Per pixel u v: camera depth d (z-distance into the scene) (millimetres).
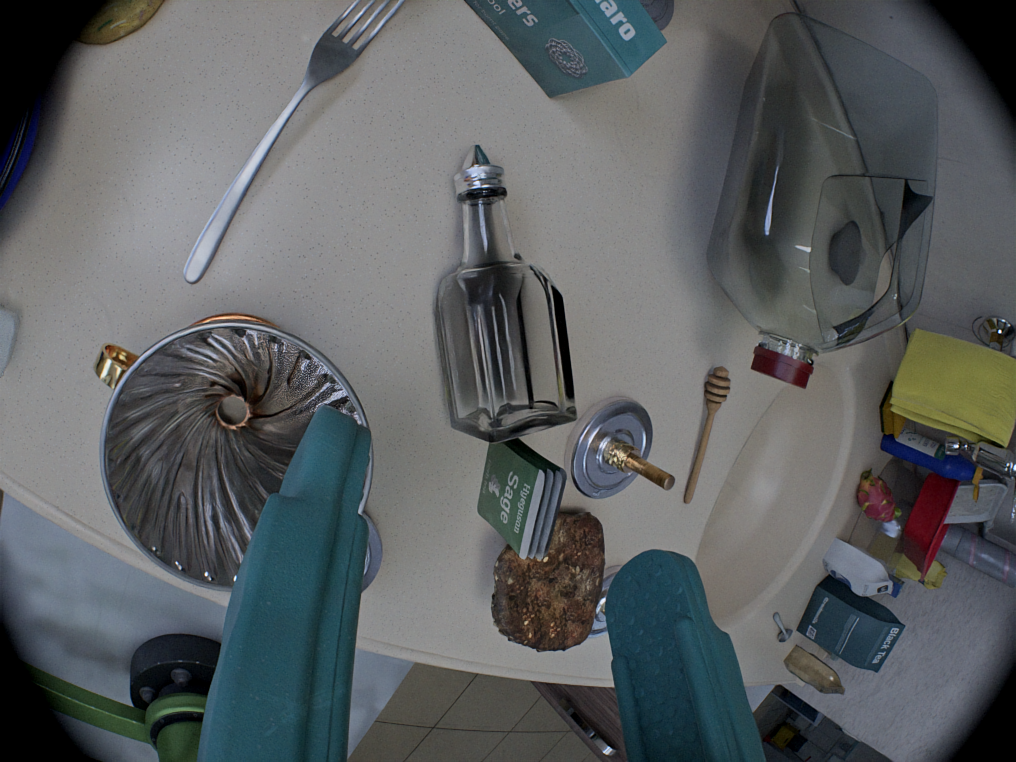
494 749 1956
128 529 150
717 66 343
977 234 389
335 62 206
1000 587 844
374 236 257
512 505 305
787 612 821
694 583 115
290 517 65
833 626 822
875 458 850
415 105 243
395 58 228
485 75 257
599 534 387
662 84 321
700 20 320
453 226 279
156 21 150
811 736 5659
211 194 204
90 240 174
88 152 157
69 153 151
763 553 792
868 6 267
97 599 361
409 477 312
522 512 296
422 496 321
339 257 251
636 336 377
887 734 884
